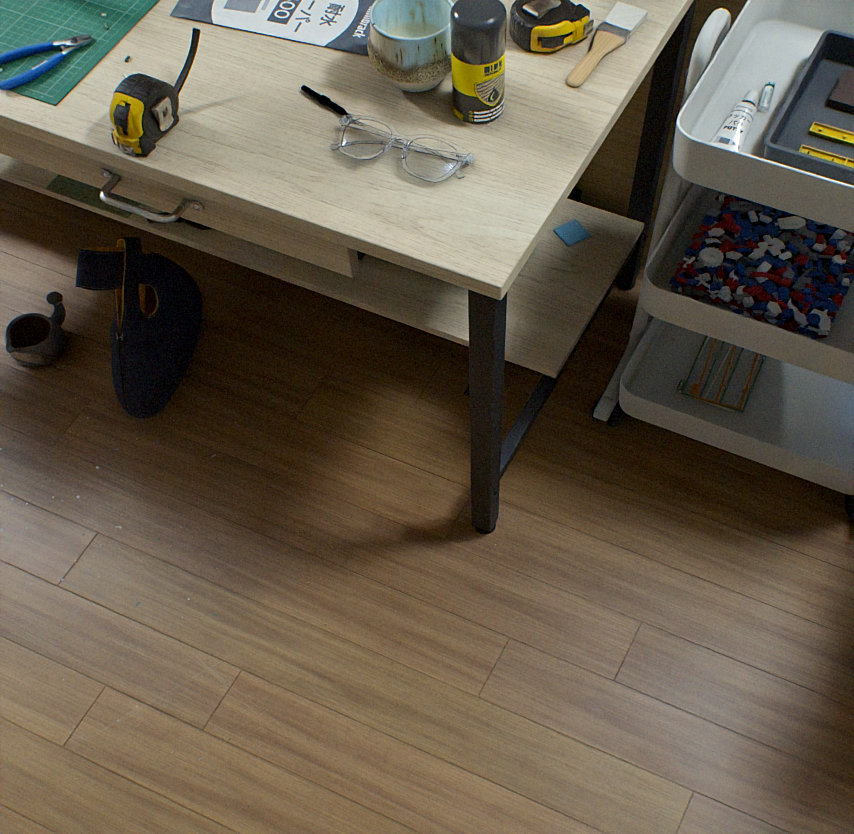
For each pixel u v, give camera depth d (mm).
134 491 1814
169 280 1805
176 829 1549
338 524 1777
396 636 1682
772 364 1791
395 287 1764
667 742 1595
